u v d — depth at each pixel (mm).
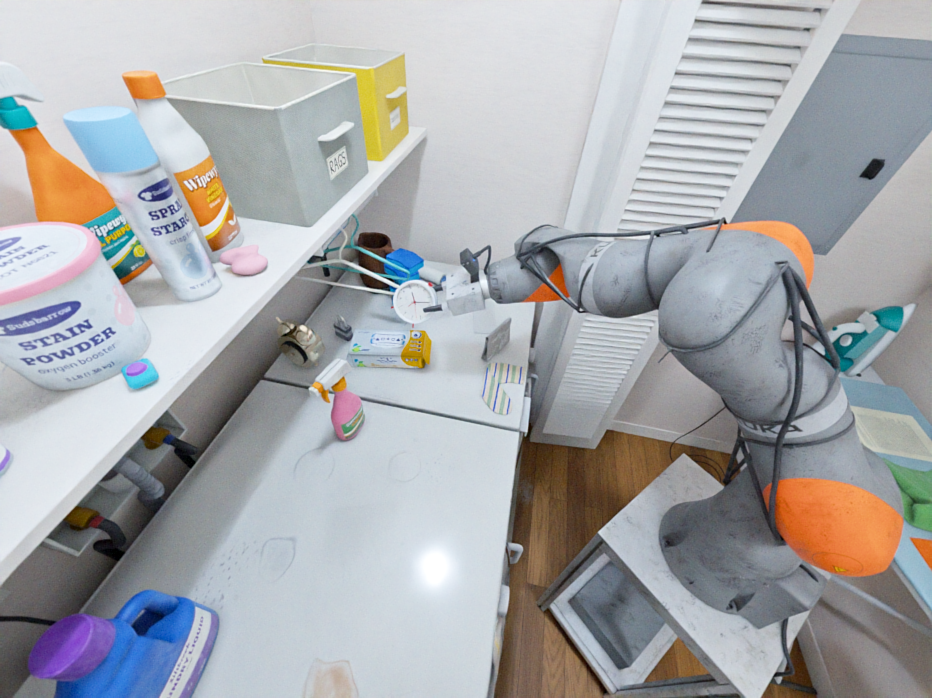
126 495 704
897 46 871
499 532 761
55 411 411
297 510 773
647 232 605
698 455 2011
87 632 416
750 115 896
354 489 809
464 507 793
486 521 775
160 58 684
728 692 744
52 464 369
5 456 361
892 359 1306
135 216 454
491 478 841
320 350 1012
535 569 1592
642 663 1272
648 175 1007
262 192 682
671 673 1373
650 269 572
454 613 662
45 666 395
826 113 975
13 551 317
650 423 2006
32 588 636
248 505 775
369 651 620
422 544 738
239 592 669
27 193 538
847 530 518
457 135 1208
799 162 1060
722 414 1846
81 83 577
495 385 1025
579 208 1223
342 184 802
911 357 1246
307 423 919
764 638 774
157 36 672
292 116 607
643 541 897
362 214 1482
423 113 1184
